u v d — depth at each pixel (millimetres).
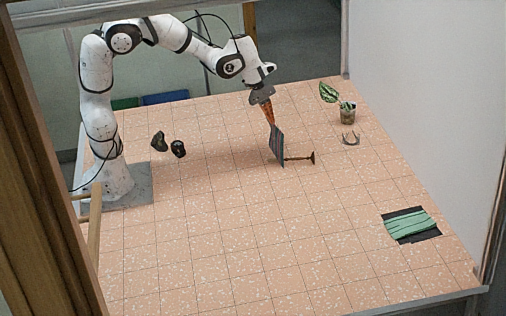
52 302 666
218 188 2297
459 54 1754
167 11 1139
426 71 2008
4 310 681
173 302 1846
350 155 2407
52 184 627
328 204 2169
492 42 1562
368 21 2507
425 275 1857
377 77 2513
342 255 1954
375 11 2402
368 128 2557
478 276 1811
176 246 2050
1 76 534
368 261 1924
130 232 2128
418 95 2110
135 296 1878
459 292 1803
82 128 2746
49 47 3384
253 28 3537
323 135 2540
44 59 3419
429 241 1976
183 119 2737
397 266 1896
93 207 1204
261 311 1790
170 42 2008
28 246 615
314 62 4714
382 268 1894
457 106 1824
